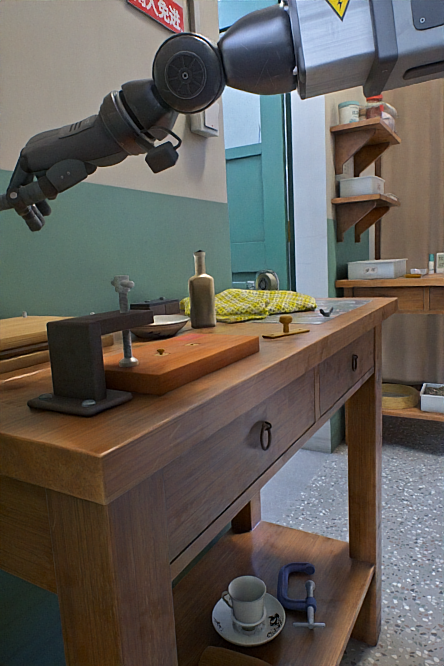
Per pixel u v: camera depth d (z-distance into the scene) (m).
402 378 2.942
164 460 0.324
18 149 0.745
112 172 0.927
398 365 2.949
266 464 0.554
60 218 0.819
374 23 0.387
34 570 0.396
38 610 0.805
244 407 0.426
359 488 1.098
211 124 1.163
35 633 0.801
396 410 2.224
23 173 0.484
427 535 1.576
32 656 0.798
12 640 0.763
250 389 0.435
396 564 1.439
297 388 0.634
